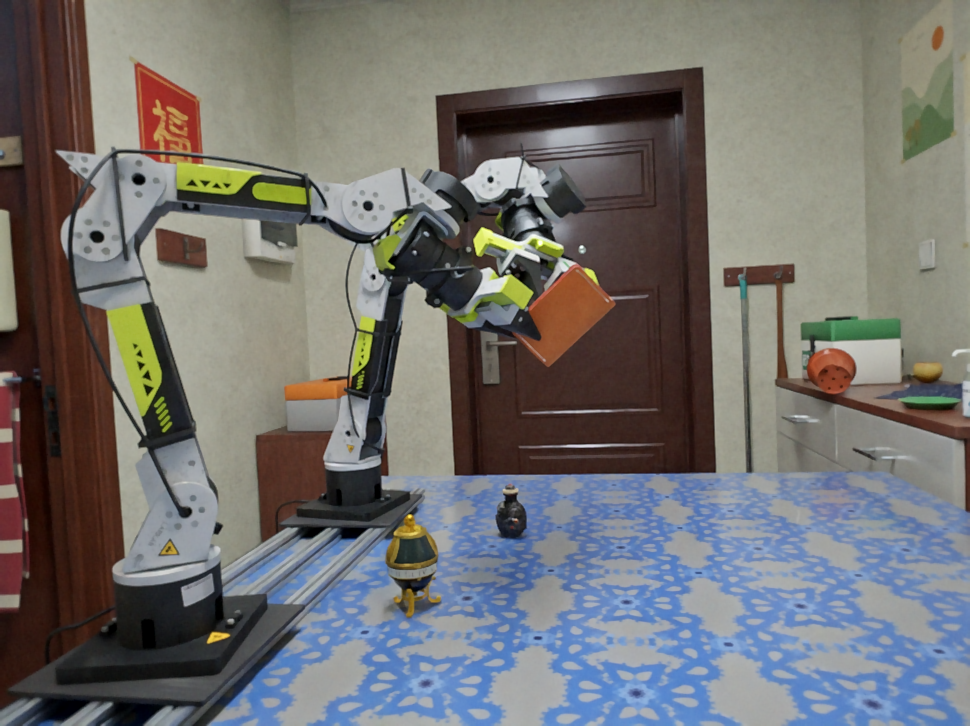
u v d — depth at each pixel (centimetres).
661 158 267.7
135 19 177.3
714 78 247.0
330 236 274.0
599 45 253.0
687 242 251.5
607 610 71.4
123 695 53.6
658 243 269.6
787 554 85.9
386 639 67.0
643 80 249.9
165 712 51.9
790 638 63.2
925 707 51.1
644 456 274.6
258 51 244.9
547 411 280.3
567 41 254.8
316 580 79.6
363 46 267.6
